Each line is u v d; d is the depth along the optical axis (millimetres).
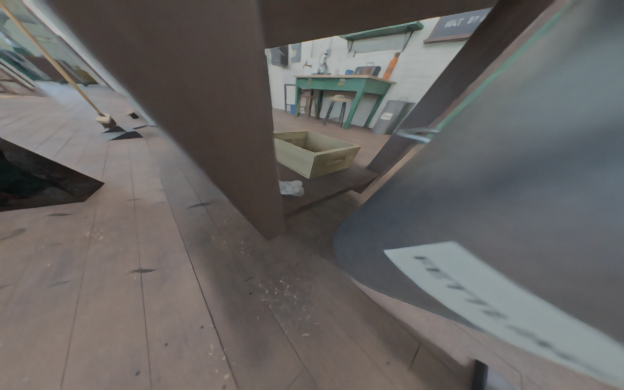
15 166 384
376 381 230
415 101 1704
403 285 178
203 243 405
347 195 660
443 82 285
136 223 443
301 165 425
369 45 1682
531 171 66
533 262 71
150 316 272
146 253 369
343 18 309
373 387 225
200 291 311
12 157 408
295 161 436
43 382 206
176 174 693
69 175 502
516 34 209
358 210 301
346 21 320
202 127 83
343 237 334
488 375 234
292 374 229
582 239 57
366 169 546
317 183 432
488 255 86
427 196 119
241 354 243
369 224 214
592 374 87
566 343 77
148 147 937
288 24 361
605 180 51
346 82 1614
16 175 395
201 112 77
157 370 222
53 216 440
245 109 88
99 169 676
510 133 74
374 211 207
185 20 52
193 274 338
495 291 90
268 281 338
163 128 74
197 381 217
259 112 94
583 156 54
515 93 77
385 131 1869
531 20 196
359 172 519
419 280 145
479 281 95
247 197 171
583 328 67
